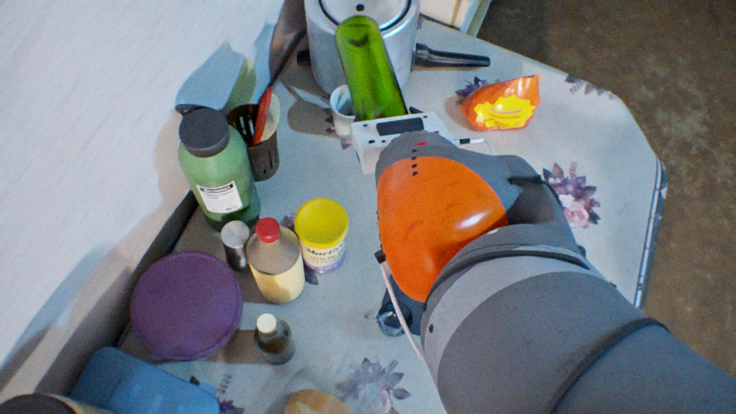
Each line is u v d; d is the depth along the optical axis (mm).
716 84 2348
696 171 2150
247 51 1028
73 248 737
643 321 287
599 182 1164
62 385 842
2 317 640
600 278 330
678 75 2348
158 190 913
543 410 276
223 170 845
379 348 997
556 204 461
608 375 270
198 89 906
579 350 281
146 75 744
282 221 1082
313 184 1118
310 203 939
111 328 937
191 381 952
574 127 1217
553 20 2418
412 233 462
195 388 846
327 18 1016
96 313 867
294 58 1217
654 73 2340
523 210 498
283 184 1114
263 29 1055
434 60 1205
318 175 1127
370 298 1032
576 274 322
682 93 2308
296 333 998
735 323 1901
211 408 836
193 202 1070
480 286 334
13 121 541
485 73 1257
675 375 261
